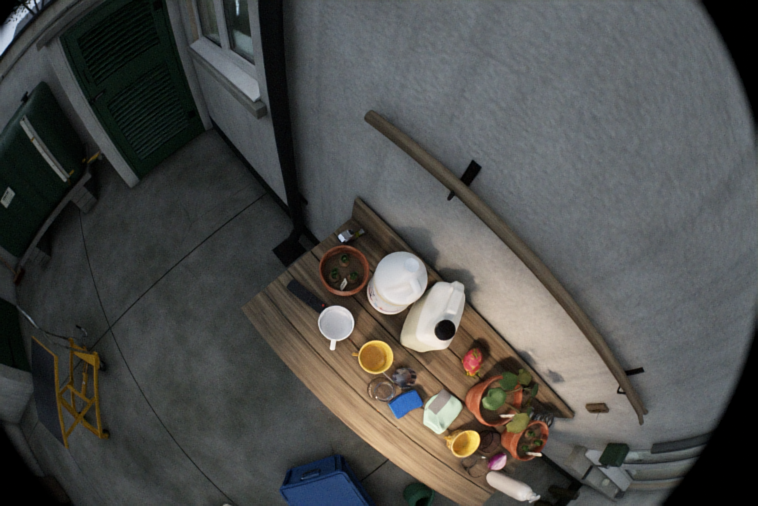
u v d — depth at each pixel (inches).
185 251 71.17
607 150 11.12
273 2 20.88
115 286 62.40
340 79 26.24
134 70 50.49
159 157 81.02
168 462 42.00
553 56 10.59
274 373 60.67
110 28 33.77
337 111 30.41
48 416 18.07
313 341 34.91
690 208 6.75
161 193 78.26
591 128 11.34
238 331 64.04
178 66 62.50
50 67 33.08
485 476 26.48
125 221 72.15
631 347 14.61
